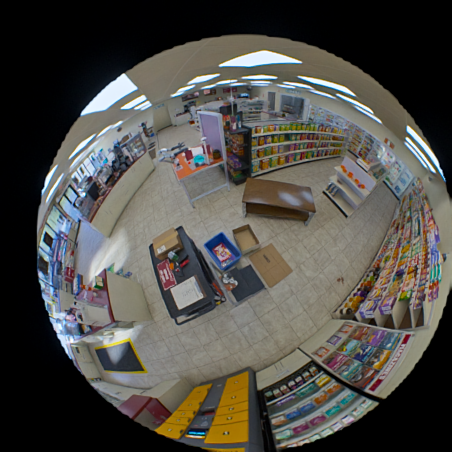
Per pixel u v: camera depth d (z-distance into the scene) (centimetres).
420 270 43.8
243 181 283.8
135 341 143.4
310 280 195.5
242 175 280.1
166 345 150.1
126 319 109.8
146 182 322.2
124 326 125.5
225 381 111.0
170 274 121.0
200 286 116.6
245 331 166.8
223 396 71.7
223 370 137.3
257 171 284.0
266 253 215.1
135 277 198.7
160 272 121.7
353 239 224.1
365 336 75.3
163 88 105.2
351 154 423.2
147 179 329.4
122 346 129.8
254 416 37.2
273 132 209.0
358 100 81.5
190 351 149.7
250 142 203.2
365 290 146.2
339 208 253.0
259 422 30.3
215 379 126.5
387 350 36.0
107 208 211.5
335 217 247.0
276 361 143.0
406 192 234.3
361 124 256.6
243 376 109.6
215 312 179.1
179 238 135.5
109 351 111.2
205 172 313.1
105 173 176.5
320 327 161.5
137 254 219.1
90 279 185.9
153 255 130.2
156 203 275.1
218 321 173.3
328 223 240.3
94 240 240.2
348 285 186.2
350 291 181.1
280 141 235.5
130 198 292.4
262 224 239.9
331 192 259.5
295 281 196.2
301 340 155.6
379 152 277.0
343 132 268.7
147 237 235.1
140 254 219.1
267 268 204.8
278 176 298.9
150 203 277.2
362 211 257.9
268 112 405.0
